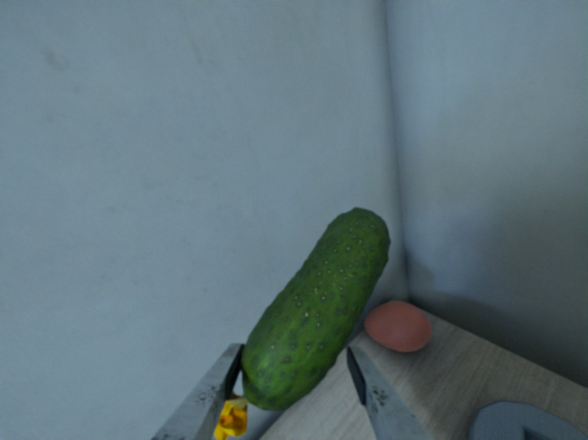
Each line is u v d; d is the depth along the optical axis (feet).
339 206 0.881
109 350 0.528
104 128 0.447
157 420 0.629
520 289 0.902
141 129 0.480
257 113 0.619
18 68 0.372
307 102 0.703
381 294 1.206
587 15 0.524
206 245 0.610
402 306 0.916
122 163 0.473
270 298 0.774
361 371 0.368
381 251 0.473
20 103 0.380
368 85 0.841
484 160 0.799
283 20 0.609
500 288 0.960
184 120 0.522
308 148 0.741
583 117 0.594
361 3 0.747
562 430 0.590
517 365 0.799
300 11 0.631
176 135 0.519
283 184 0.713
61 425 0.503
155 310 0.569
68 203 0.438
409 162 1.011
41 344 0.457
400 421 0.269
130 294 0.530
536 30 0.588
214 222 0.610
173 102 0.503
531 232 0.791
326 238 0.506
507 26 0.621
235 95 0.576
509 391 0.746
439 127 0.858
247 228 0.671
